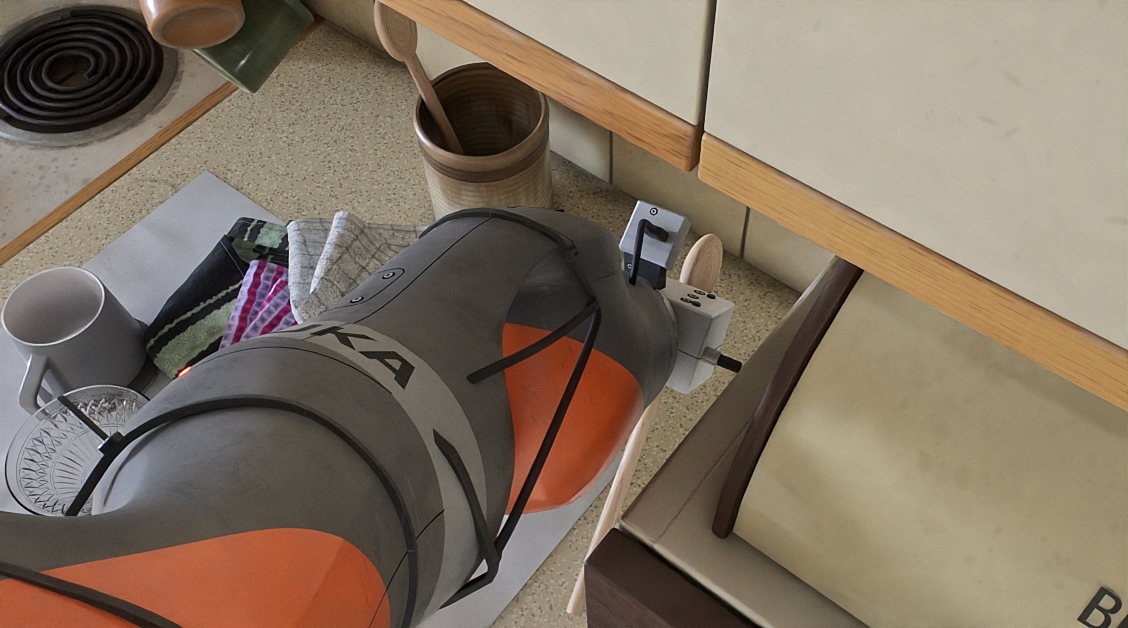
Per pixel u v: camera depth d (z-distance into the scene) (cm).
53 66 125.9
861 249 42.6
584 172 113.5
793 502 56.7
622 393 59.9
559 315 58.3
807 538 57.3
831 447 54.1
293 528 32.7
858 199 41.0
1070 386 49.5
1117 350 38.1
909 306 52.1
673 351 70.7
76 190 116.1
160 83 123.6
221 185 113.9
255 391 39.5
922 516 52.6
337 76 122.1
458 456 43.5
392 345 45.5
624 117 46.4
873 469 53.3
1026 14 31.6
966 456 51.0
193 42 97.4
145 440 39.1
